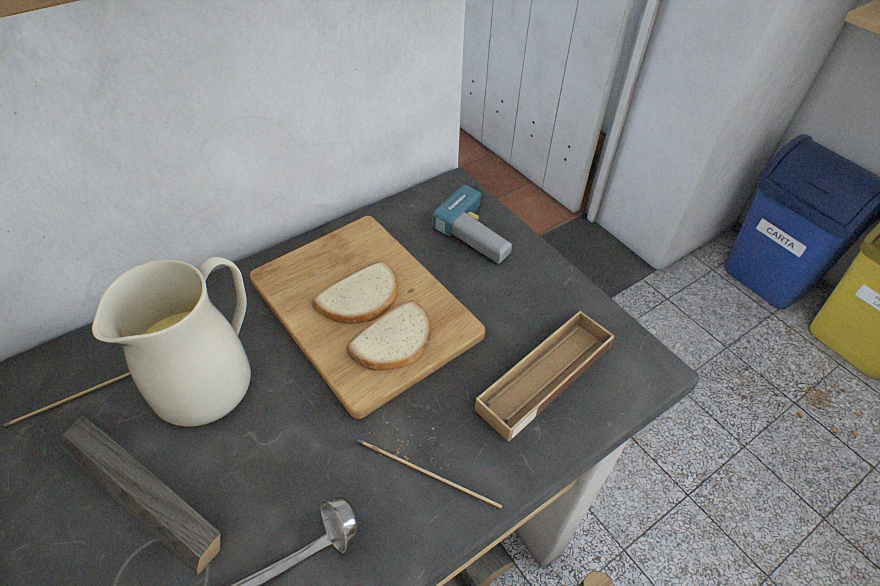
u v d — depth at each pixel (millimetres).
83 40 605
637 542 1490
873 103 1734
